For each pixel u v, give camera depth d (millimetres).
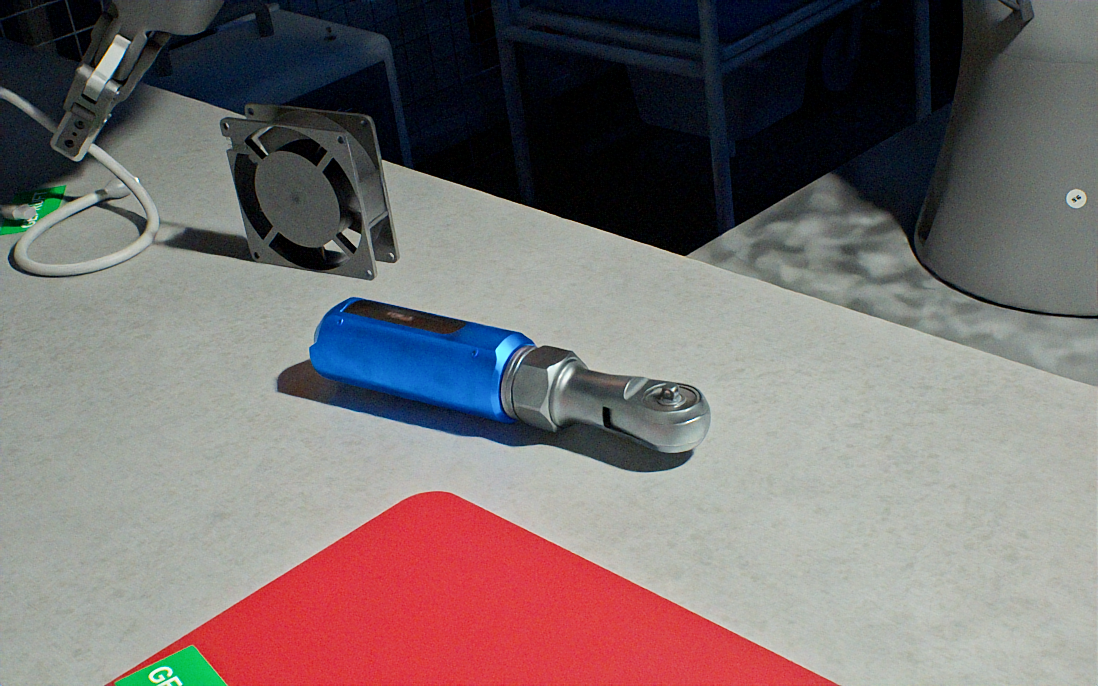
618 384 800
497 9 2701
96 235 1116
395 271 1013
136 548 797
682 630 689
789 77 2737
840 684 655
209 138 1241
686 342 895
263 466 844
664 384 790
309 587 747
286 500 815
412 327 854
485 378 825
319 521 796
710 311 921
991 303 1156
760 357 872
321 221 1004
